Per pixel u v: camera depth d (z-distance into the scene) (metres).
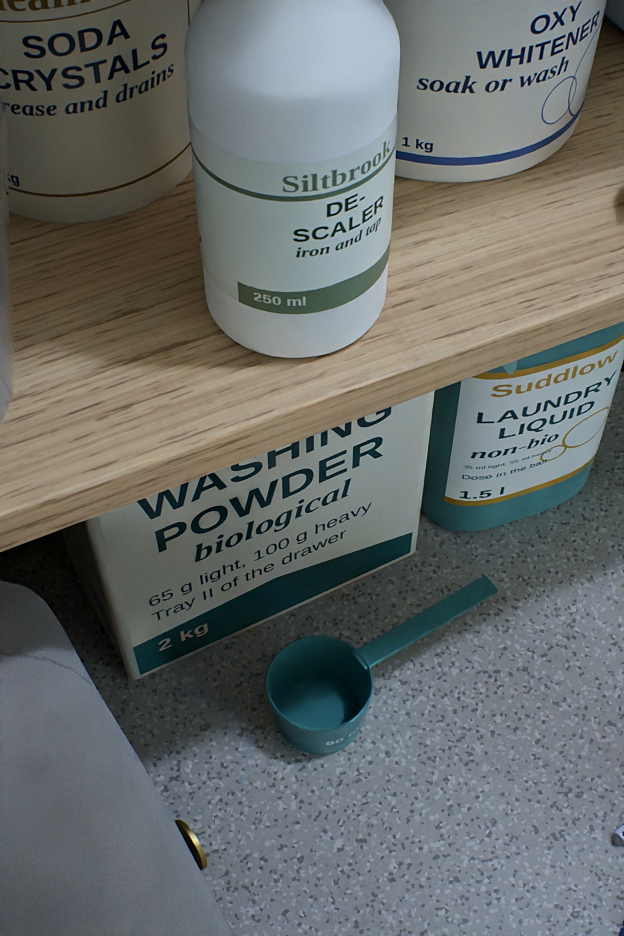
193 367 0.438
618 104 0.524
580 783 0.718
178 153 0.475
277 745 0.731
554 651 0.767
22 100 0.424
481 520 0.800
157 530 0.643
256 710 0.743
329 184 0.374
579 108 0.496
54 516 0.415
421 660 0.763
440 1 0.416
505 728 0.738
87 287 0.459
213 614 0.736
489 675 0.758
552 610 0.783
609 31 0.555
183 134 0.471
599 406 0.746
